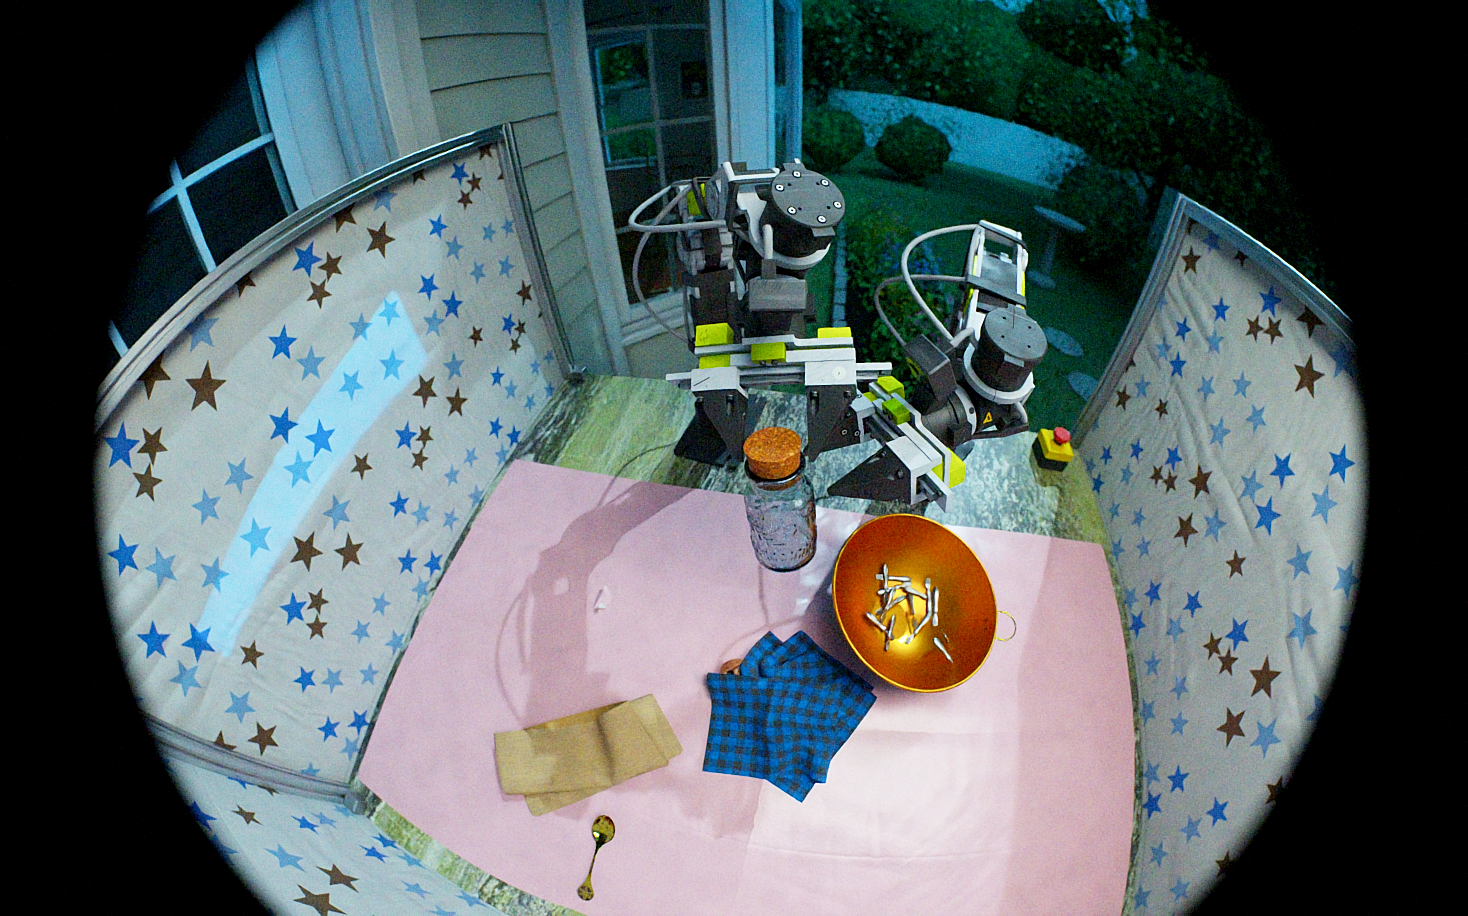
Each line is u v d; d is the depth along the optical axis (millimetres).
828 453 809
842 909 323
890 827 392
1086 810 338
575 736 479
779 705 484
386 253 435
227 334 227
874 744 469
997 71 7154
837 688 498
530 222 705
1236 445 315
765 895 346
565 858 372
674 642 581
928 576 598
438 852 344
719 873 368
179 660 157
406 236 460
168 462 170
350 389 434
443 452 647
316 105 285
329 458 414
